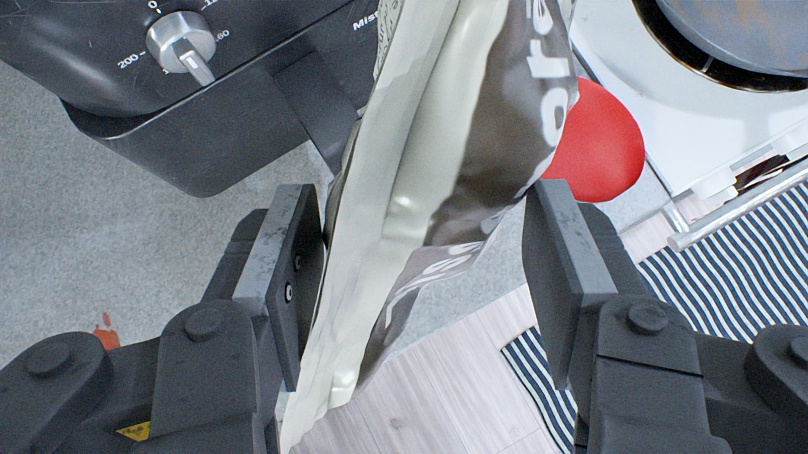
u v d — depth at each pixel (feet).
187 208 1.609
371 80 1.459
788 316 4.372
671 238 2.074
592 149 1.589
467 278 1.546
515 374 4.351
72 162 1.648
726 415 0.228
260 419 0.214
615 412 0.202
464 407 4.309
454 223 0.334
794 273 4.441
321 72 1.169
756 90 1.618
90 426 0.229
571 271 0.277
